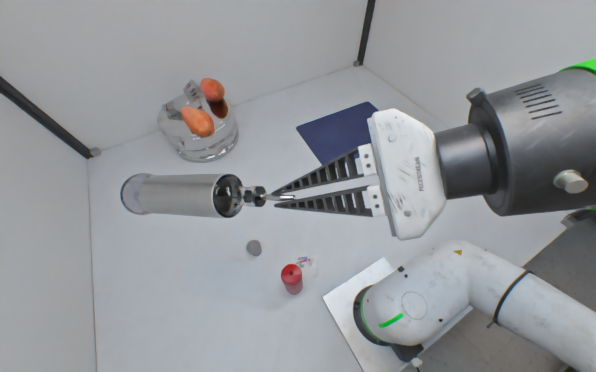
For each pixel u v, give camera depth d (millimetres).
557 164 130
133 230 800
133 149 1019
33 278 543
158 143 1039
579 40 627
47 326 523
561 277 1465
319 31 1127
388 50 1191
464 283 455
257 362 591
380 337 511
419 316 416
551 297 373
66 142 899
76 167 893
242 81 1115
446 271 459
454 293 439
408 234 203
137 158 989
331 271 717
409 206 198
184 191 298
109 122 951
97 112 903
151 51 848
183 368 585
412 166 192
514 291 398
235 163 969
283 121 1116
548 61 697
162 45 851
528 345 1266
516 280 405
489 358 1235
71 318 586
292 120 1120
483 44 821
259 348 607
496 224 802
